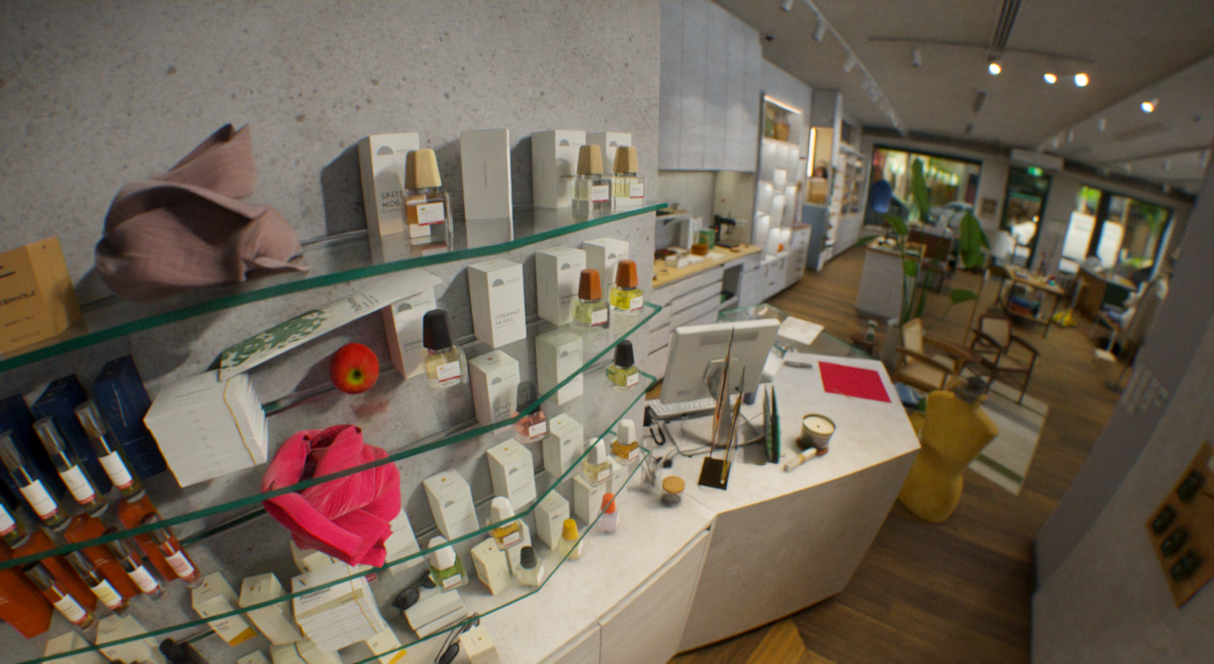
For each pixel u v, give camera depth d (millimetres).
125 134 280
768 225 4848
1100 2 1072
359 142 465
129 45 247
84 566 264
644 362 1079
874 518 1361
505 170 542
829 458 1230
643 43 738
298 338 428
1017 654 1130
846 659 1357
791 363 1786
